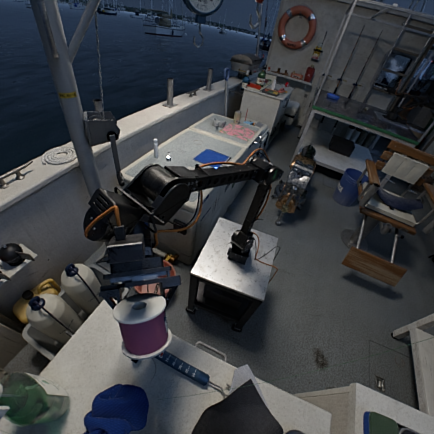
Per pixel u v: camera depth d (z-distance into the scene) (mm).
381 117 2494
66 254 1329
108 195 295
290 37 3240
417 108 4189
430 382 1044
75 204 1251
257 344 1313
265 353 1280
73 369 448
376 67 3013
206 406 442
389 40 2751
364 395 481
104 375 452
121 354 489
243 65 2722
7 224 908
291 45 3227
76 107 786
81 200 1284
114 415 387
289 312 1493
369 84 3189
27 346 1093
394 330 1438
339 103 2632
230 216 2085
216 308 1230
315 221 2216
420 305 1660
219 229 1206
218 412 428
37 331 1007
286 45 3261
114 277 315
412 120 4234
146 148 1687
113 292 330
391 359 1327
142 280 330
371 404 469
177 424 411
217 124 1925
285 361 1258
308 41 3109
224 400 435
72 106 773
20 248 911
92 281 1017
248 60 2664
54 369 441
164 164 1460
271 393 475
